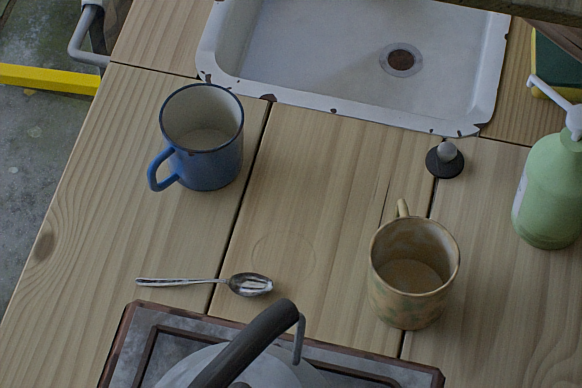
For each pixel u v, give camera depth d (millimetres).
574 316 1190
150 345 1062
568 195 1142
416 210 1255
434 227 1158
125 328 1088
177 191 1266
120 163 1284
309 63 1514
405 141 1302
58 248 1227
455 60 1518
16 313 1187
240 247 1229
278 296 1199
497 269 1218
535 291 1205
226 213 1251
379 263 1204
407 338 1176
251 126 1312
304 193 1265
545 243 1216
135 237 1235
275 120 1316
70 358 1161
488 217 1251
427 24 1550
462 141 1303
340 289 1204
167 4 1405
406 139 1304
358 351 1082
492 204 1260
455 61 1517
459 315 1189
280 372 900
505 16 1397
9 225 2265
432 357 1165
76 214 1249
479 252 1228
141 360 1055
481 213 1254
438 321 1186
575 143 1123
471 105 1394
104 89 1337
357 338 1175
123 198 1260
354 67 1511
